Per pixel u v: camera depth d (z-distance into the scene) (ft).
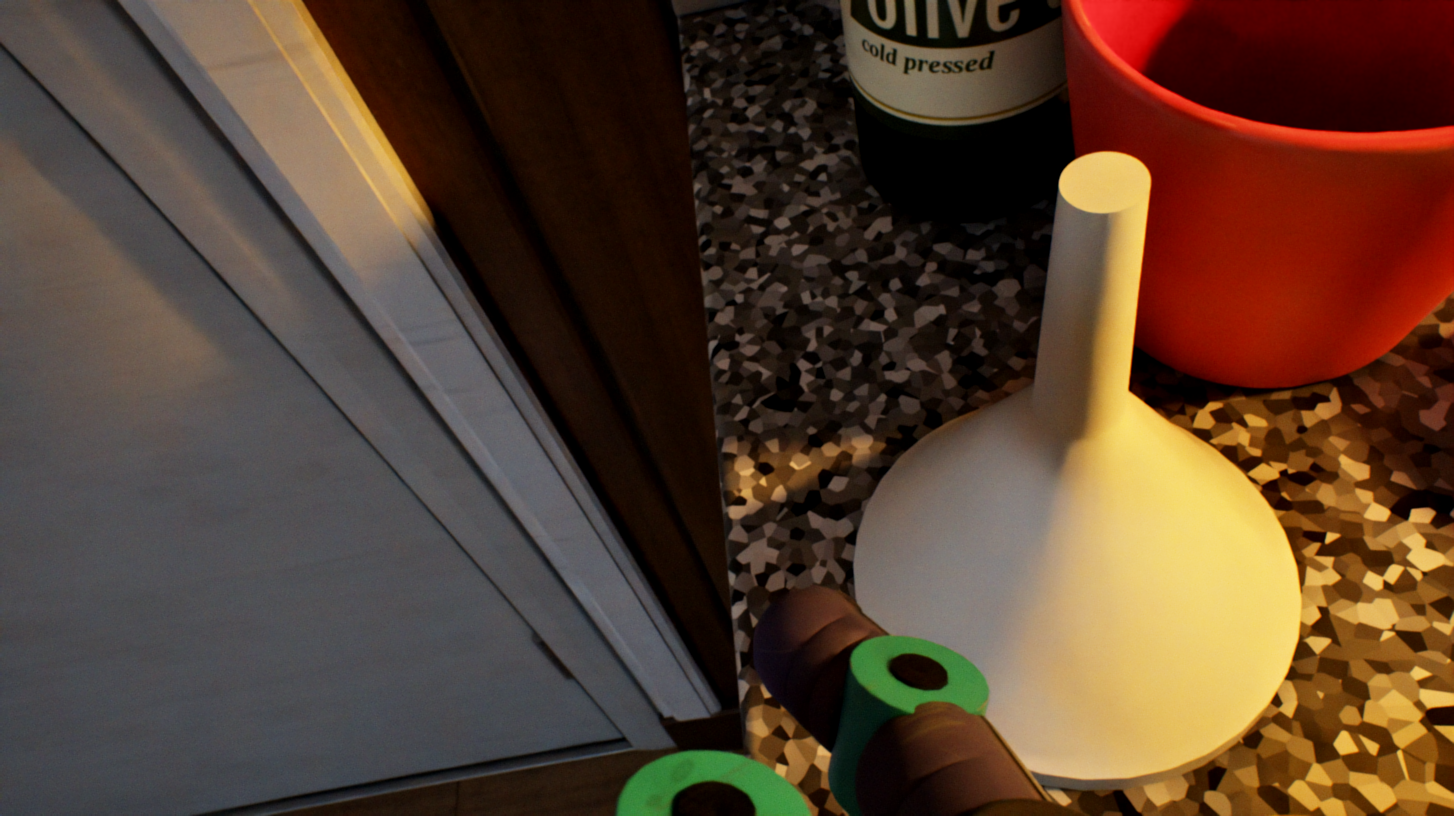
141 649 2.979
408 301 1.842
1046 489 0.663
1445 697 0.762
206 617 2.874
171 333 1.999
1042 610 0.701
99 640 2.913
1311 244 0.718
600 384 2.154
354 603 2.895
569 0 1.472
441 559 2.753
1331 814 0.734
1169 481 0.677
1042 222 1.065
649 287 1.936
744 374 1.026
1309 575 0.823
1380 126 0.946
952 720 0.366
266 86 1.486
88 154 1.675
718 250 1.125
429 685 3.370
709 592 2.950
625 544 2.626
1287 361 0.862
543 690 3.493
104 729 3.365
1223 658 0.730
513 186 1.732
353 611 2.931
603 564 2.654
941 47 0.905
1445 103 0.891
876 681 0.385
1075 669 0.713
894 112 0.987
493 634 3.130
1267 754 0.759
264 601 2.837
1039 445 0.656
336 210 1.669
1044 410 0.639
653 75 1.577
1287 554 0.805
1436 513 0.834
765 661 0.432
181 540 2.563
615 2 1.480
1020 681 0.731
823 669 0.410
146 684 3.153
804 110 1.223
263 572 2.718
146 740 3.469
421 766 3.926
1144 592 0.688
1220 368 0.896
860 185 1.140
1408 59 0.901
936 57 0.914
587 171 1.709
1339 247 0.716
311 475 2.400
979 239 1.068
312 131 1.548
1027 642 0.716
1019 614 0.710
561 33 1.510
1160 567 0.685
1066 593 0.690
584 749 3.935
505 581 2.785
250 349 2.051
